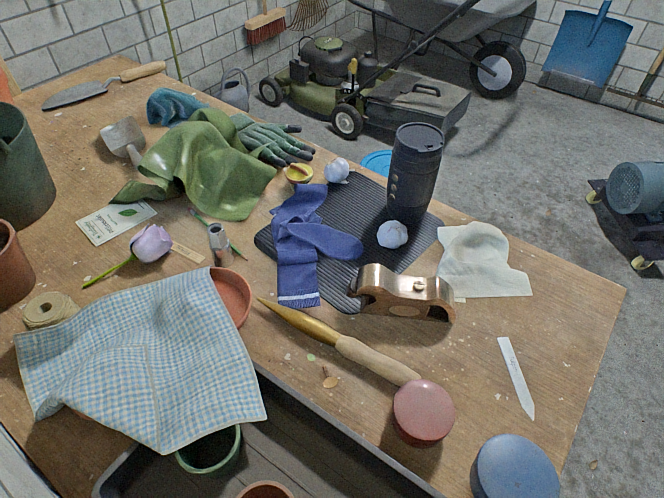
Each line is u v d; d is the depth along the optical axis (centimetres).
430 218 77.8
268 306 63.2
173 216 77.6
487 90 270.1
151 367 53.7
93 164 87.2
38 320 55.9
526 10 264.9
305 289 66.7
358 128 231.1
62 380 56.8
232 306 64.5
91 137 93.3
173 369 54.5
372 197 81.3
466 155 233.8
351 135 237.2
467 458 51.3
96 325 62.1
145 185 80.5
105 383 49.6
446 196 211.4
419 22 251.5
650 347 158.0
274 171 79.6
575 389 57.2
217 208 77.9
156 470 49.6
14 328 62.0
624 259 186.1
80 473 49.6
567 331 63.1
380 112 226.4
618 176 178.5
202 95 105.6
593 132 250.4
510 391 56.9
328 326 60.6
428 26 250.1
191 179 75.8
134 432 46.4
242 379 51.9
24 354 55.8
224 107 102.1
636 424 139.4
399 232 70.1
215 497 47.9
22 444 51.6
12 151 66.0
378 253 72.0
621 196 186.1
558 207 207.4
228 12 239.1
